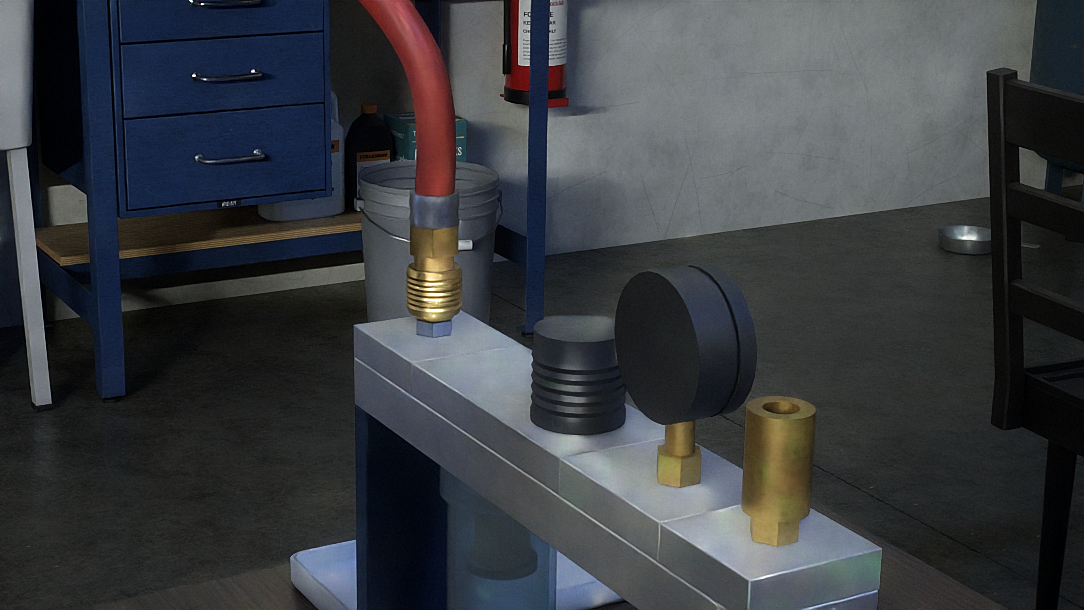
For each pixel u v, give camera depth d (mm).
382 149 4302
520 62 4504
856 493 3349
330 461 3451
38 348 3642
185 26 3593
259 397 3774
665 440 626
